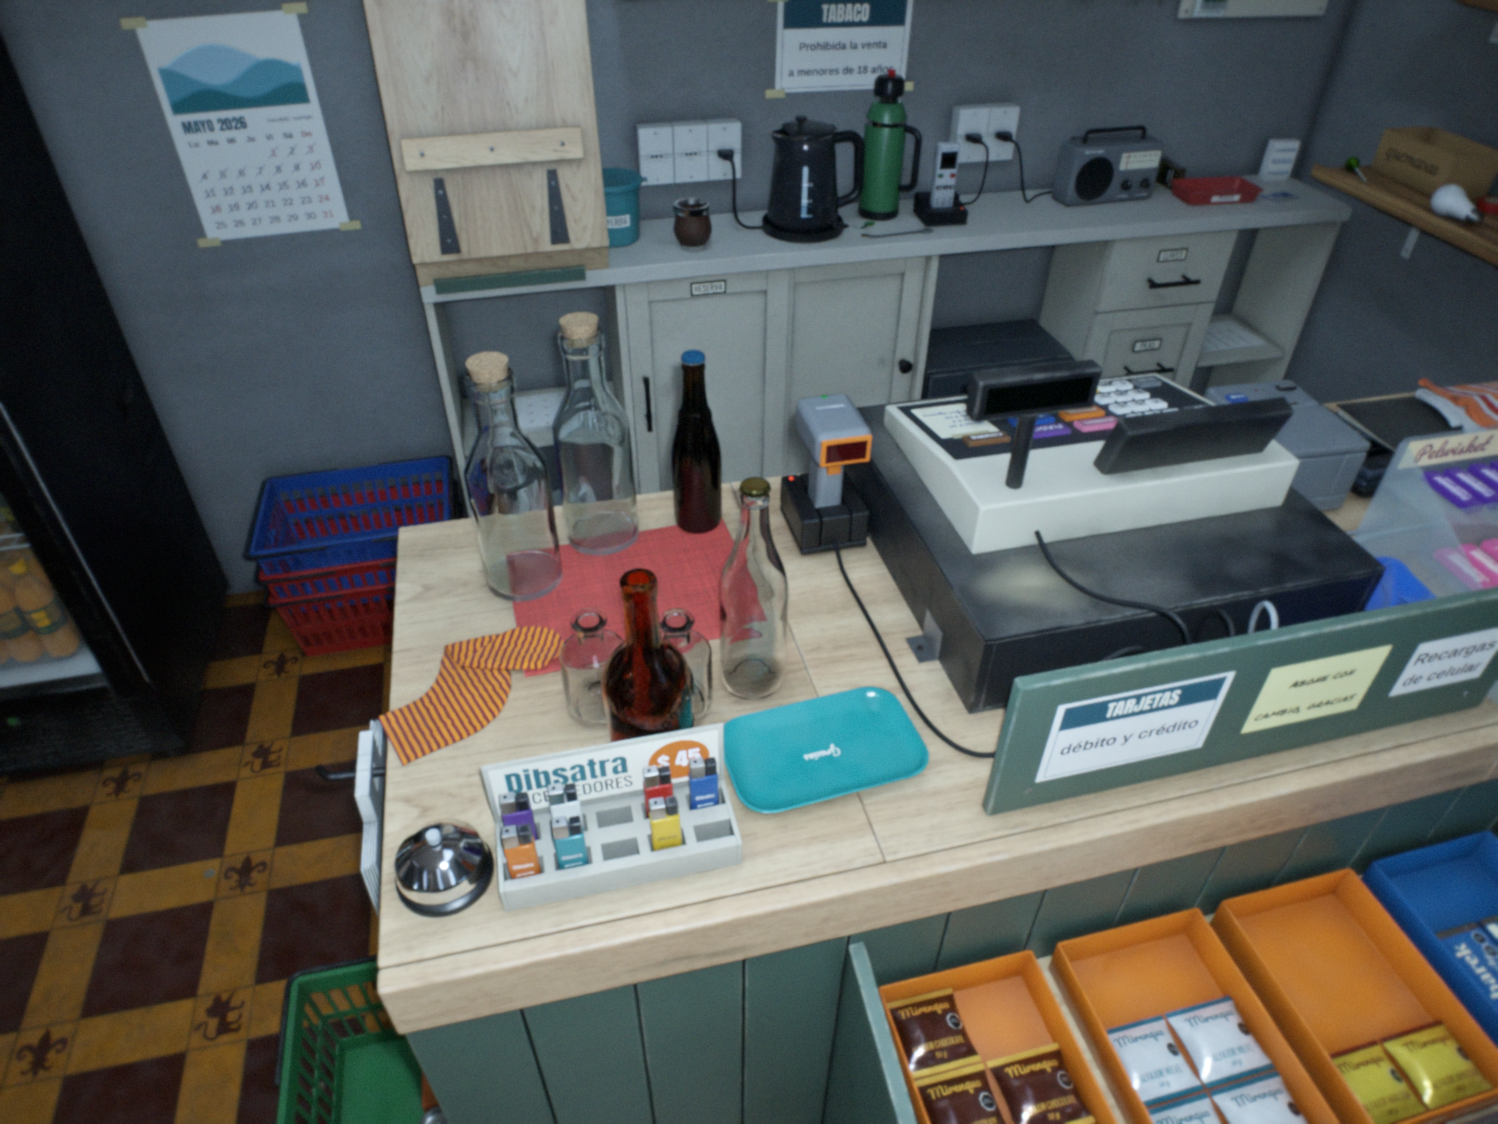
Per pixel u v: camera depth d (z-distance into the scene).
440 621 1.084
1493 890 1.072
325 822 2.000
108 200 1.922
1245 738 0.907
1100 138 2.266
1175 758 0.898
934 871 0.840
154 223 1.969
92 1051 1.626
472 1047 0.856
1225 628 0.994
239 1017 1.678
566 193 1.855
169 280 2.044
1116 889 0.964
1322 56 2.351
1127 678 0.801
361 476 2.402
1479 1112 0.890
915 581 1.070
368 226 2.077
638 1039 0.919
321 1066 1.615
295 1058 1.440
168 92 1.832
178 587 2.174
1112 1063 0.897
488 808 0.888
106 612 1.807
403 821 0.876
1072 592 0.966
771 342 2.204
